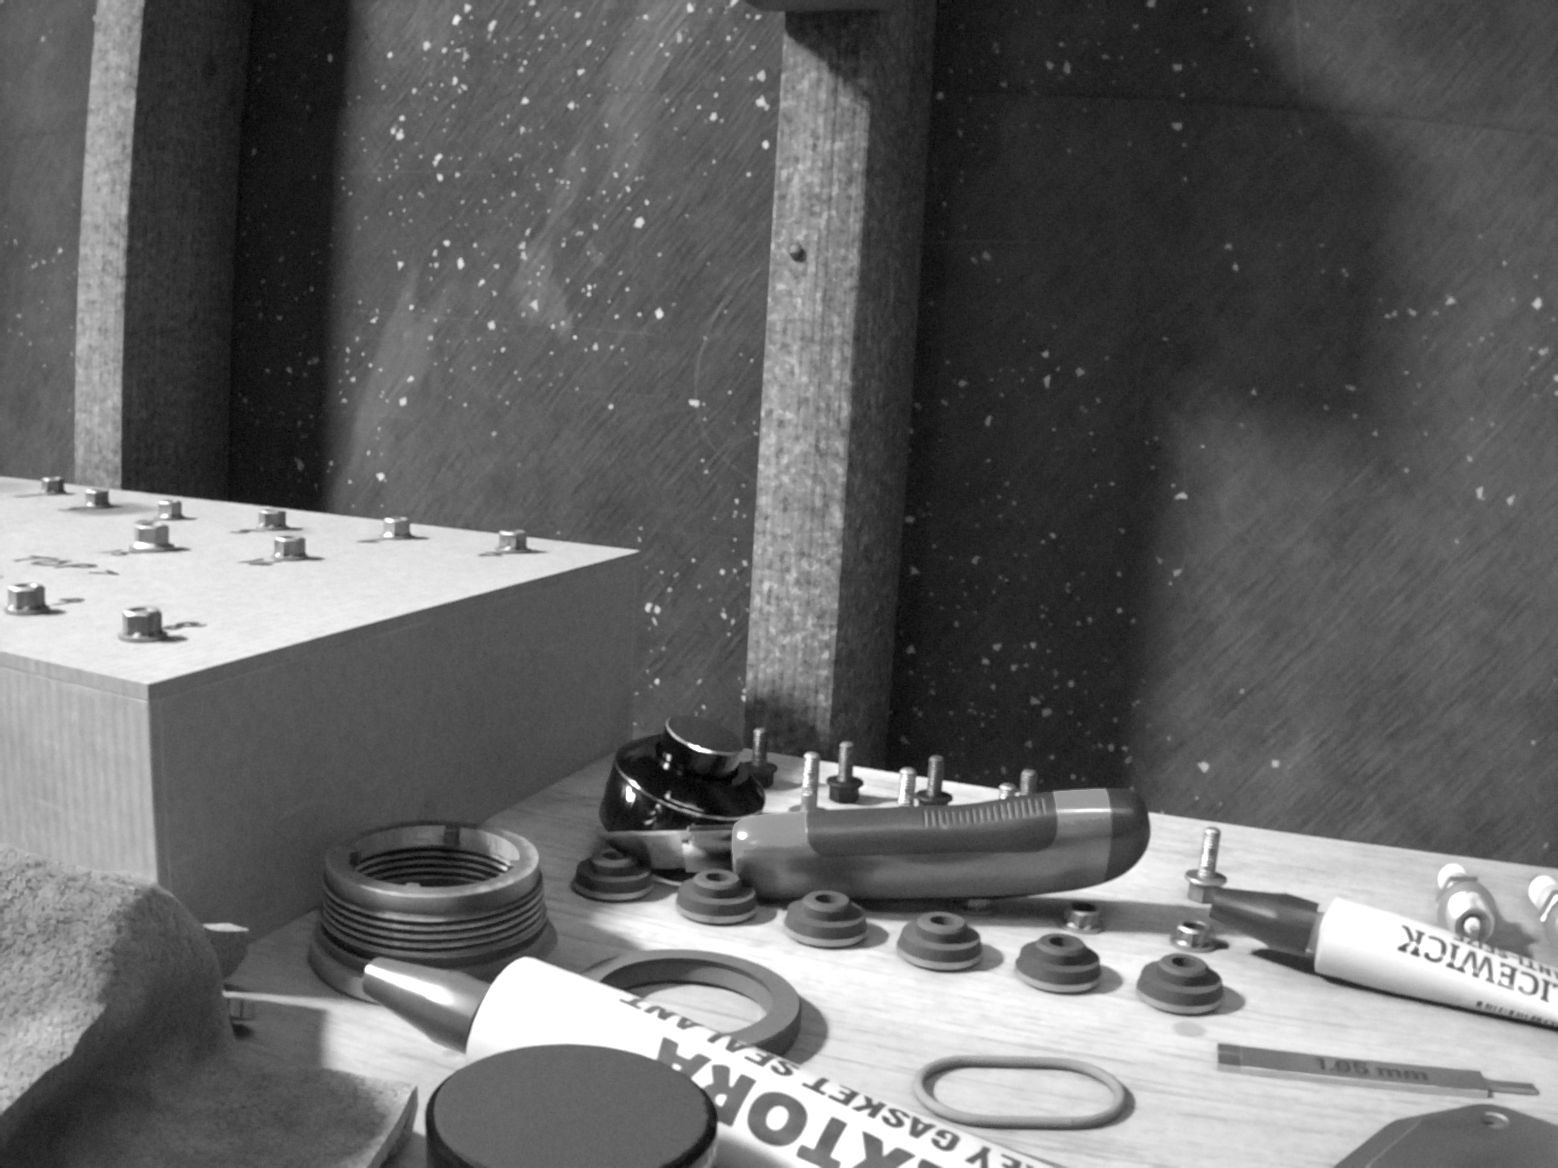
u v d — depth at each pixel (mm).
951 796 518
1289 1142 299
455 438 747
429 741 445
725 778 447
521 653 493
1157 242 607
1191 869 453
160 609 406
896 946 397
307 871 391
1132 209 608
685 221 684
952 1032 351
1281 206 585
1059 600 645
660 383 701
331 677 393
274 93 760
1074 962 378
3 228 851
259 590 445
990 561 654
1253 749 624
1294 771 619
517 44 703
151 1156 238
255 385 789
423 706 439
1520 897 453
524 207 713
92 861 341
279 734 374
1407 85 559
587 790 523
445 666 449
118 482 724
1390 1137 294
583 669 539
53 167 828
